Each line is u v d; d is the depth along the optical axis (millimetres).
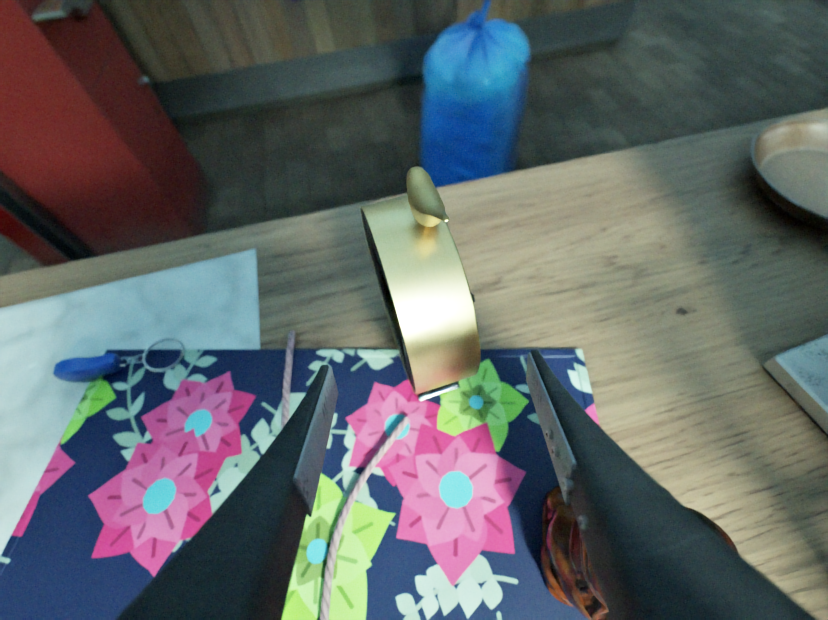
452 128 1384
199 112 2052
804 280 299
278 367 284
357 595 207
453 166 1495
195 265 345
